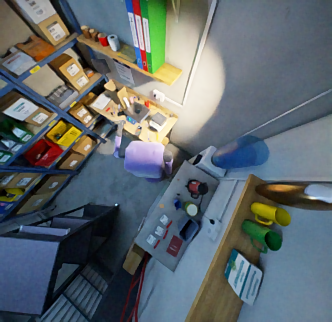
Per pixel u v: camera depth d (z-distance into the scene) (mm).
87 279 1214
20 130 953
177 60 637
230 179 818
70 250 975
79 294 1060
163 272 887
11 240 673
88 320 942
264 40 384
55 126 1300
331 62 339
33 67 757
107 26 703
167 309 605
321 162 376
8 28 734
